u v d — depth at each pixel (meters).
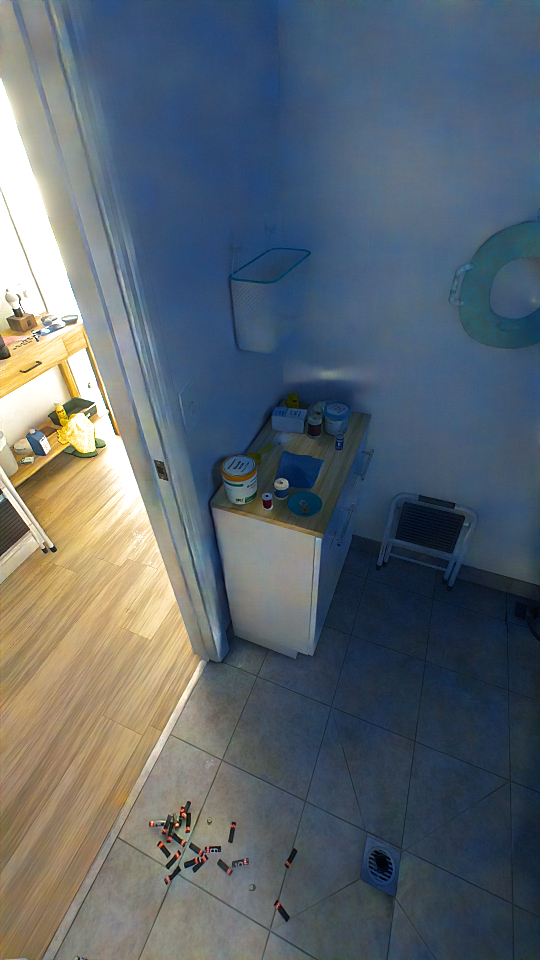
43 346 2.144
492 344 1.206
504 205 1.031
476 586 1.876
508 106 0.923
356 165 1.094
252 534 1.230
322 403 1.492
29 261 2.323
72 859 1.229
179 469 1.003
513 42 0.863
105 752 1.434
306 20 0.960
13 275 2.271
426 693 1.541
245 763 1.395
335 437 1.429
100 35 0.567
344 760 1.392
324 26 0.954
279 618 1.494
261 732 1.464
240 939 1.098
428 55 0.920
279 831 1.260
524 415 1.336
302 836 1.249
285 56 1.013
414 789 1.326
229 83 0.861
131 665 1.660
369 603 1.831
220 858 1.219
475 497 1.606
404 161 1.051
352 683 1.578
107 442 2.820
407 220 1.127
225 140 0.894
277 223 1.235
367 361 1.426
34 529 2.107
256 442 1.423
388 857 1.207
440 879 1.169
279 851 1.226
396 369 1.404
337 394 1.553
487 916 1.113
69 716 1.525
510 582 1.801
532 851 1.206
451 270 1.161
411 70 0.945
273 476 1.287
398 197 1.103
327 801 1.311
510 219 1.043
